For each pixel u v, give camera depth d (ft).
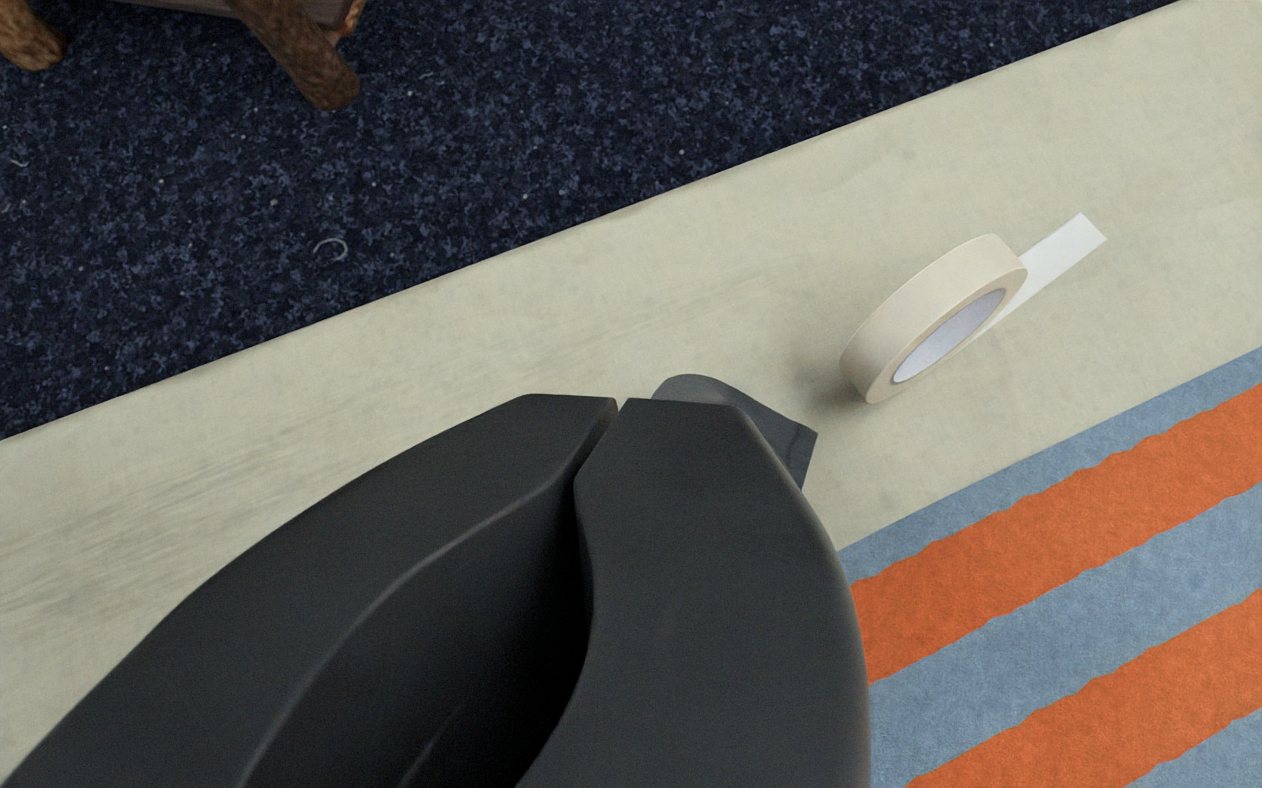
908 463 1.432
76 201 4.365
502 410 0.424
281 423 1.399
